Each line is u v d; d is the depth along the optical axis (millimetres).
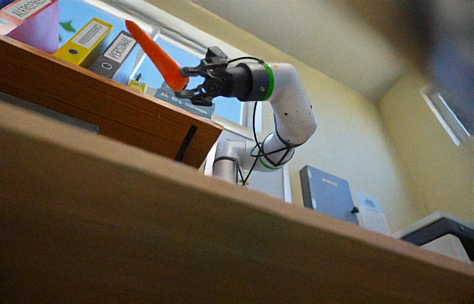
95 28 1033
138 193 300
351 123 2328
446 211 1904
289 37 2474
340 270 436
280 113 745
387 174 2078
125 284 510
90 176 281
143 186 290
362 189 1786
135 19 1933
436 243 727
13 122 240
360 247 378
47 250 412
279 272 449
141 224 348
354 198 1682
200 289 519
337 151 1930
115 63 970
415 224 798
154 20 2009
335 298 535
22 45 818
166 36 2025
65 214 336
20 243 397
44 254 423
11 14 878
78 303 606
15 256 431
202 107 1038
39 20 961
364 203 1698
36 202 318
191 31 2059
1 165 272
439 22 67
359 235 370
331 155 1859
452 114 2230
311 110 737
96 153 260
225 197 302
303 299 545
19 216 342
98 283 510
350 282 472
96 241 386
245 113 1909
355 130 2282
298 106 725
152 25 1977
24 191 303
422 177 2155
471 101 54
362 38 2462
